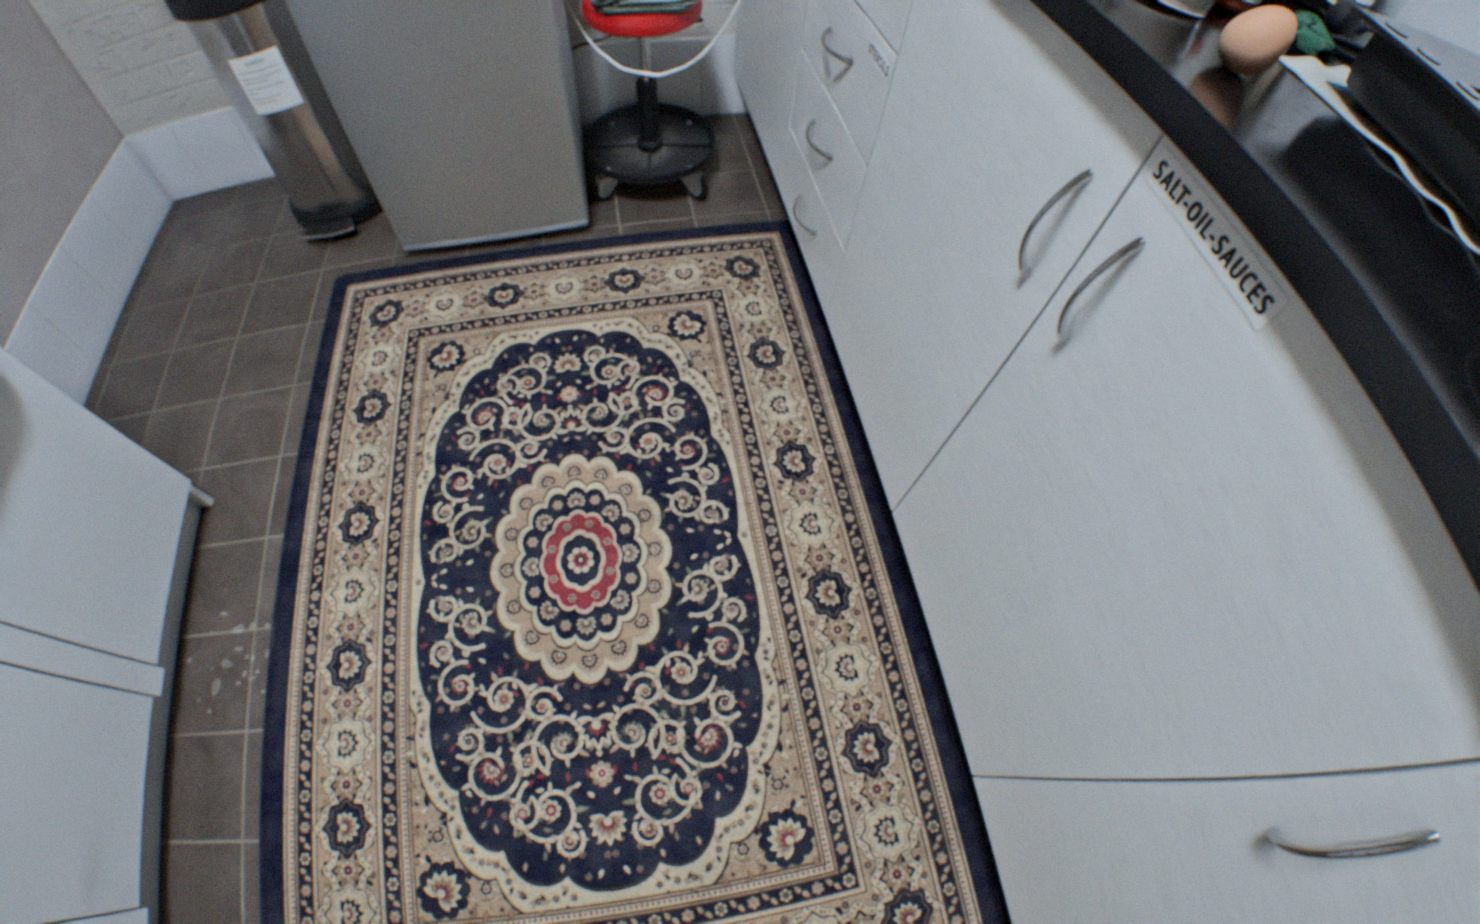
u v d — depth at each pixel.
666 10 1.106
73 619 0.683
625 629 1.011
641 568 1.064
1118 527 0.472
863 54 0.802
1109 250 0.435
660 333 1.322
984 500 0.690
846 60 0.843
